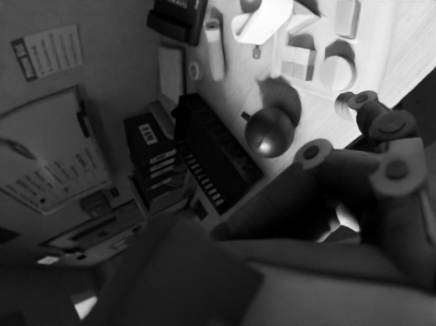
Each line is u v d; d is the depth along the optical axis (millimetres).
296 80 294
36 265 1470
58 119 597
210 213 2904
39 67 405
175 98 639
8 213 708
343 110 81
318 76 256
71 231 1420
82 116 622
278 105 358
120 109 815
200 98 557
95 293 2838
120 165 1186
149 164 808
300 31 245
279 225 54
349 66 191
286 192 54
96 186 1159
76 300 2081
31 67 384
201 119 505
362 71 195
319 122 300
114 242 2707
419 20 116
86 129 672
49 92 498
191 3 381
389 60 170
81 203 1148
